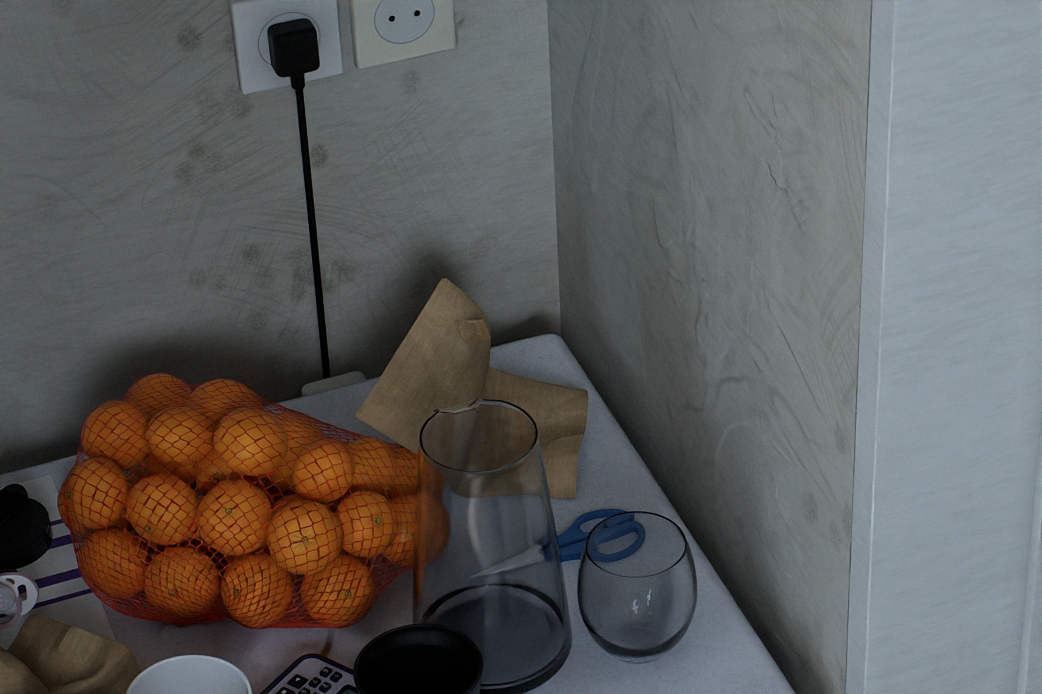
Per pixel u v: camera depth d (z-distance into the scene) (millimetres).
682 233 2133
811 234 1886
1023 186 1798
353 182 2322
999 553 1993
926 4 1678
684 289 2162
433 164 2346
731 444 2151
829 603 2036
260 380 2396
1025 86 1750
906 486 1911
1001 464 1940
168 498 2053
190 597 2065
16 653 2055
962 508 1949
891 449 1884
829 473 1969
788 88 1858
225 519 2043
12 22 2106
